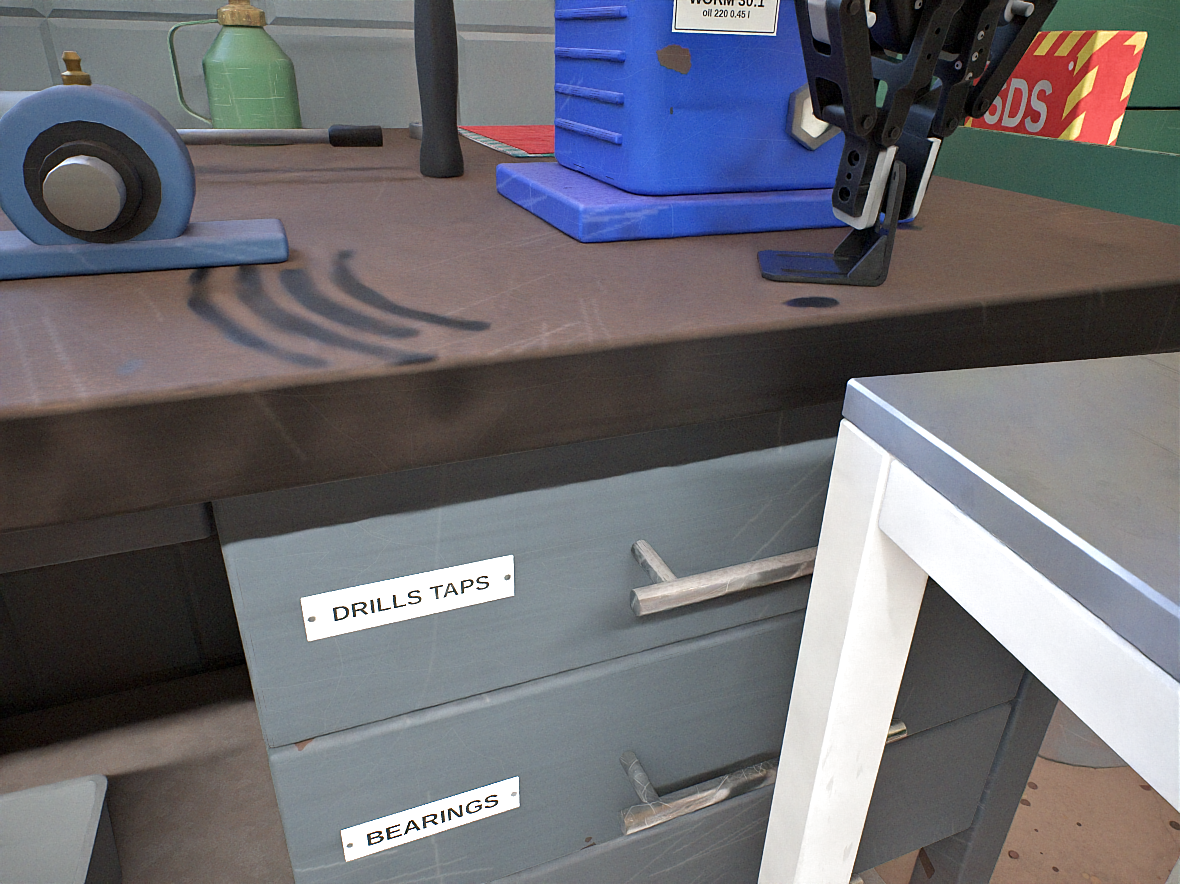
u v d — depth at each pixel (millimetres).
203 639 1115
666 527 387
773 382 318
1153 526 209
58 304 302
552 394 282
